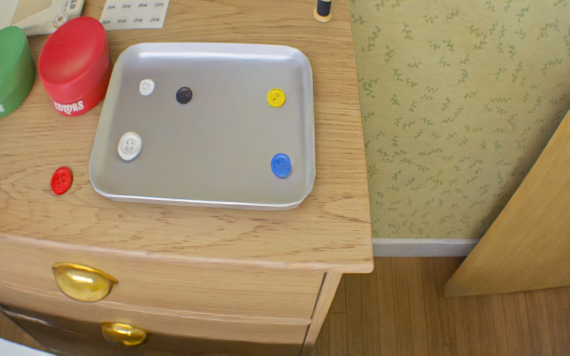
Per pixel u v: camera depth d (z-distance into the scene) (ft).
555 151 2.453
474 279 4.026
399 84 2.767
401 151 3.300
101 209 1.314
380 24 2.412
